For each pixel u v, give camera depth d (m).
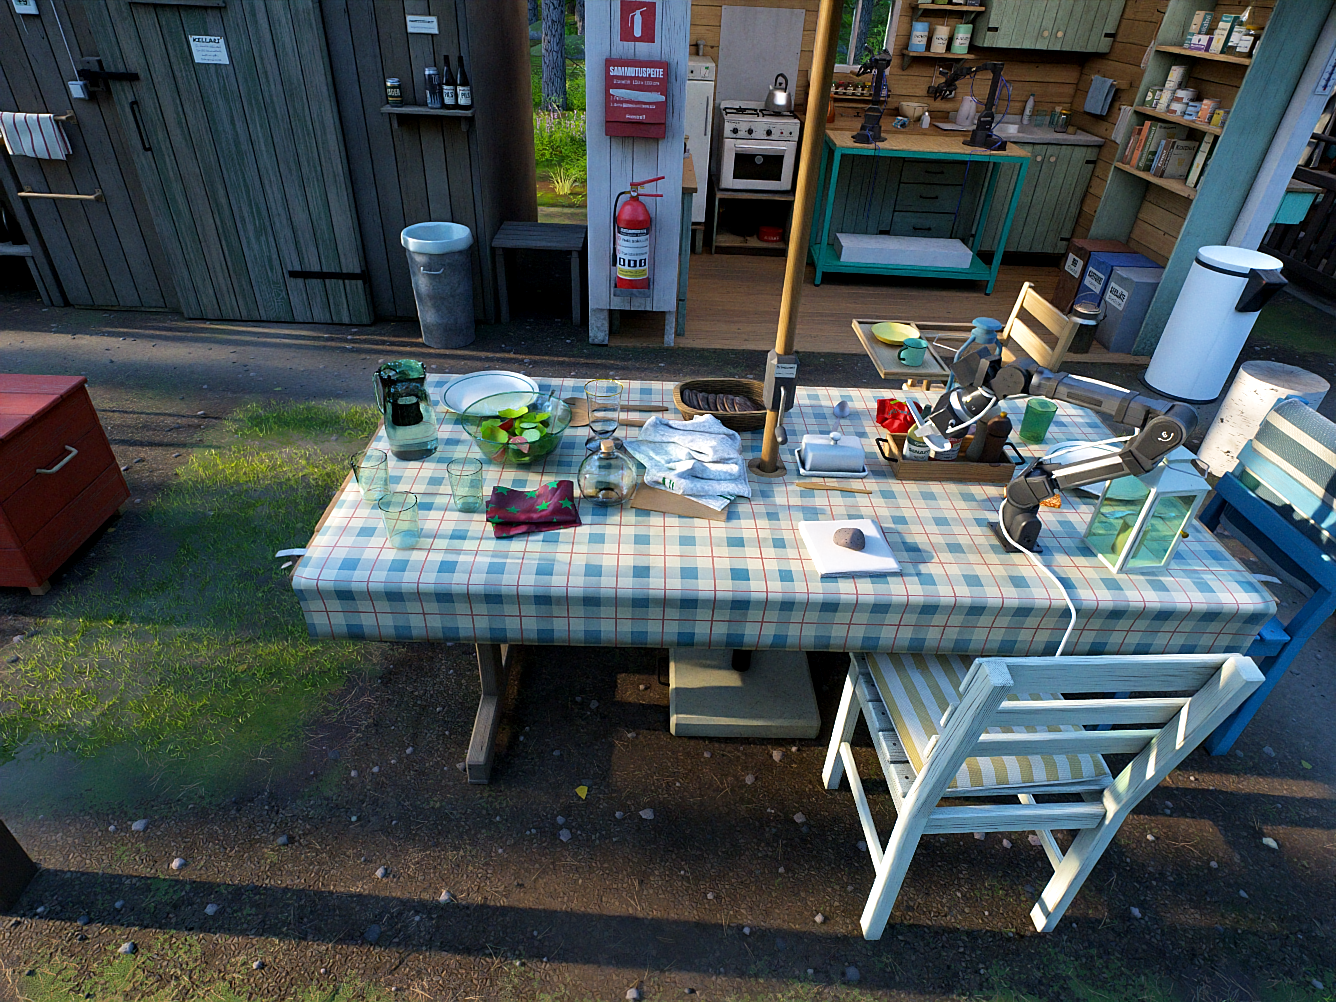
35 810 1.818
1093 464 1.442
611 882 1.737
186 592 2.447
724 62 5.356
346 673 2.202
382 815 1.847
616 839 1.823
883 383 3.928
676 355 4.100
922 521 1.663
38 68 3.585
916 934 1.671
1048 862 1.823
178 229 3.924
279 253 3.999
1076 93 5.468
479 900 1.691
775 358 1.627
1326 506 1.792
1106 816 1.452
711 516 1.637
